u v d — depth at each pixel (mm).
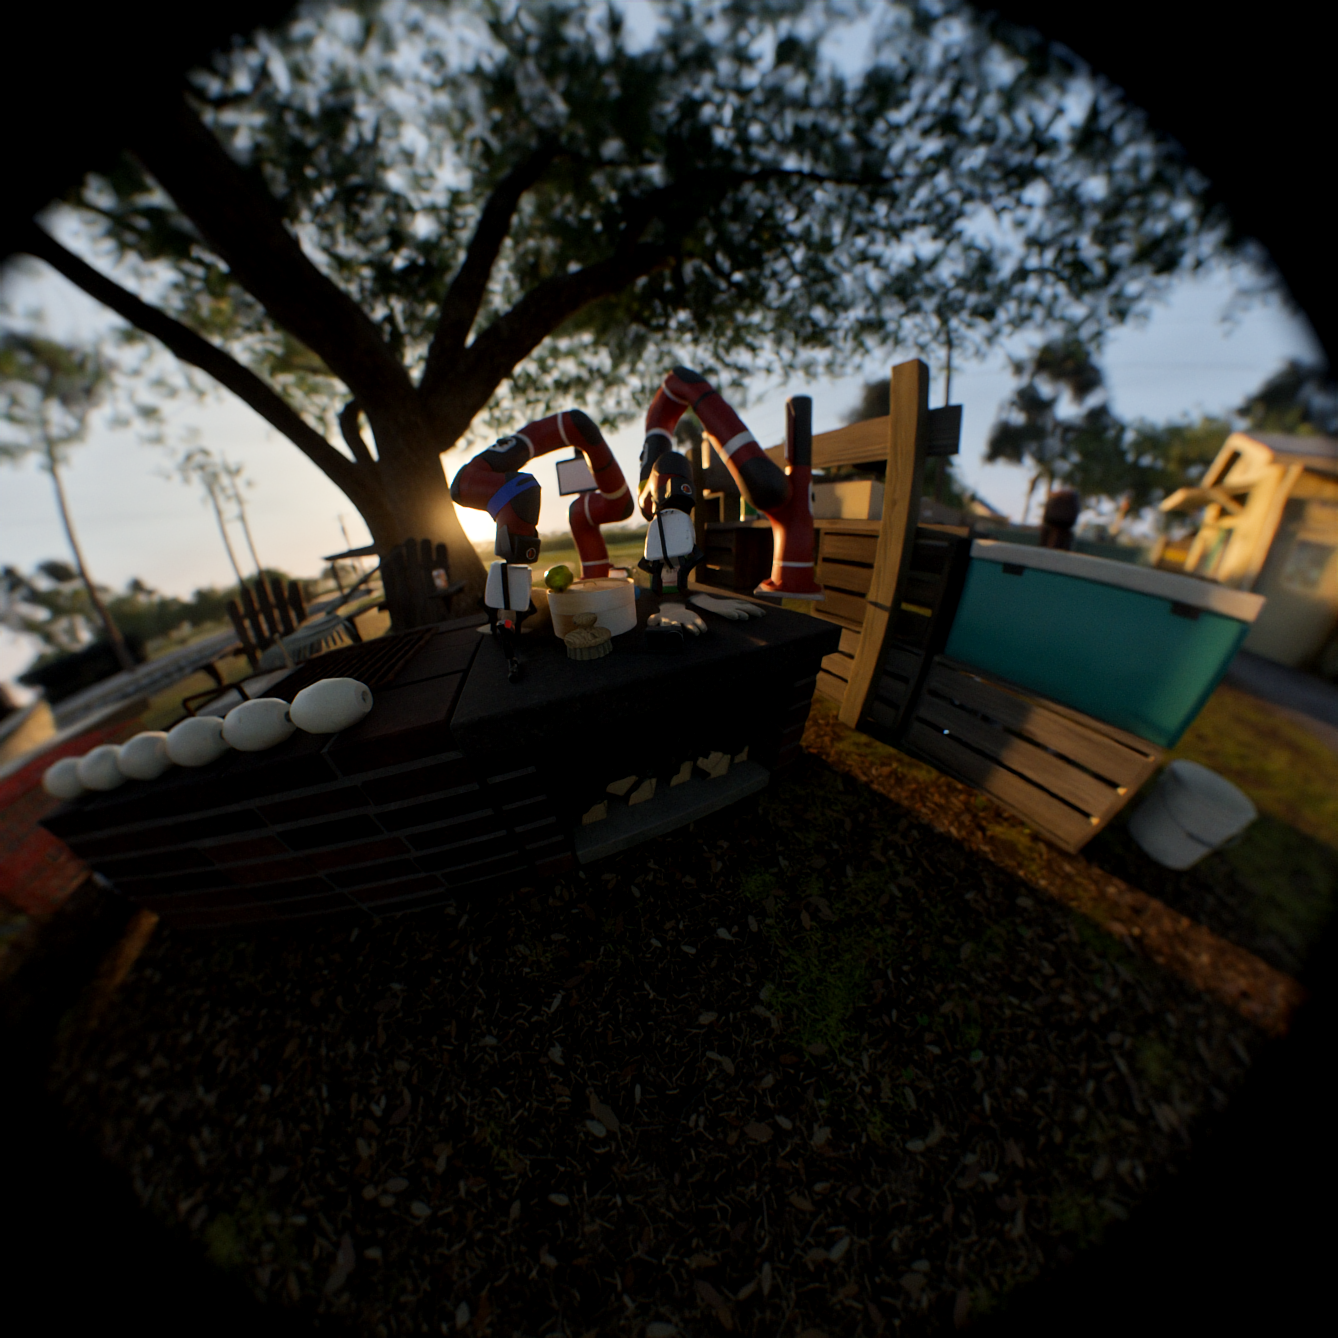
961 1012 246
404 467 1833
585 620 517
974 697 629
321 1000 302
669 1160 175
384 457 1797
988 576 560
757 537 1557
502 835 513
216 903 297
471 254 1464
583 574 1296
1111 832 356
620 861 652
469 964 430
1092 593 339
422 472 1924
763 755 825
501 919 521
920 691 864
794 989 368
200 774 250
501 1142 185
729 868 610
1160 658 226
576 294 1837
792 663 578
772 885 557
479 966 429
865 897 485
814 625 614
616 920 522
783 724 720
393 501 2014
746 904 529
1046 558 416
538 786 493
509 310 1700
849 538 911
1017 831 487
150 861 209
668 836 707
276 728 305
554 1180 149
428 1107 207
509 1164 161
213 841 273
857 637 988
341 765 341
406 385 1530
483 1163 156
